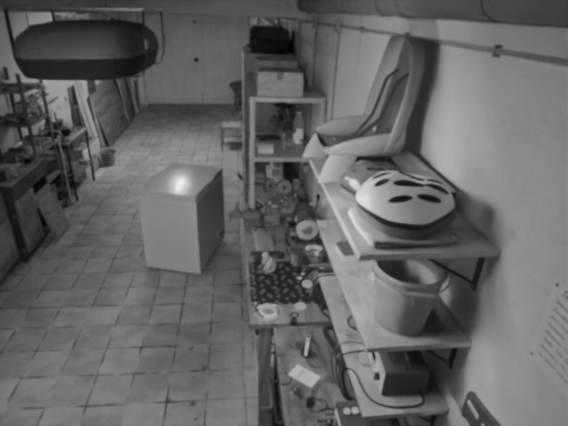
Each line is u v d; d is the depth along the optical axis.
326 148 1.445
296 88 2.988
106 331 3.287
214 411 2.662
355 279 1.454
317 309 2.252
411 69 1.300
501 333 1.059
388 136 1.383
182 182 3.908
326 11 2.508
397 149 1.416
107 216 5.094
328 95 2.992
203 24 9.662
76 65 2.338
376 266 1.169
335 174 1.418
